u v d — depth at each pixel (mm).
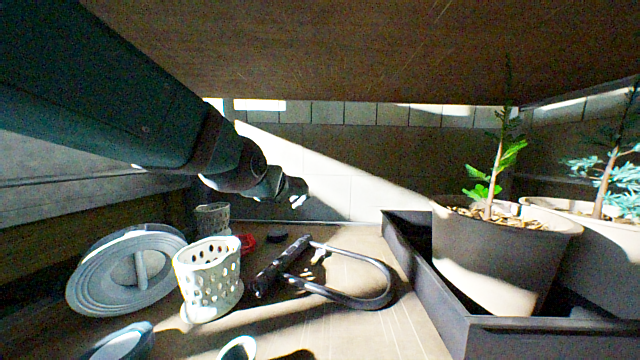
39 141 368
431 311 290
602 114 498
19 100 65
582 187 534
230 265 296
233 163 168
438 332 270
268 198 250
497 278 235
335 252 467
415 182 754
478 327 200
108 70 85
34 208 364
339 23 247
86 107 79
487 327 200
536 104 567
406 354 241
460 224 258
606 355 215
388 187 758
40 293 842
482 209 358
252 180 197
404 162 742
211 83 480
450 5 213
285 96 575
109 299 270
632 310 240
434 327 281
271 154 740
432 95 529
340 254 464
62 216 425
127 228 310
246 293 338
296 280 348
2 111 65
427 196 762
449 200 379
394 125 720
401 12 226
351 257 453
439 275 308
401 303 325
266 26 257
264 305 313
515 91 480
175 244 326
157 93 105
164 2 220
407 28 254
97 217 488
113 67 86
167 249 317
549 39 269
